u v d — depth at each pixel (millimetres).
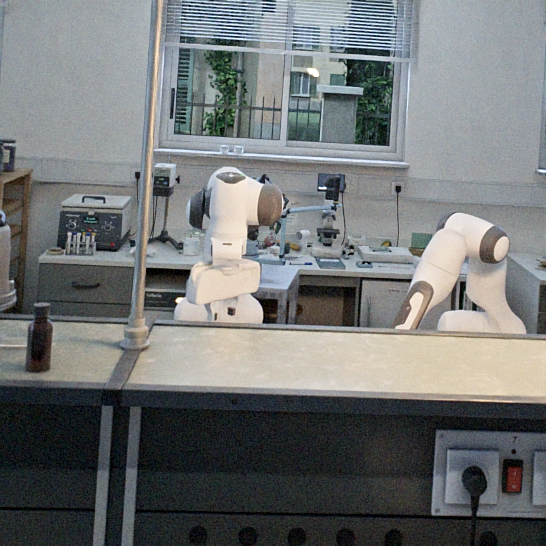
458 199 5398
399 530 1301
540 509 1313
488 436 1307
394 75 5491
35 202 5219
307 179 5317
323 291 5316
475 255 2256
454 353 1434
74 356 1300
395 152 5487
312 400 1193
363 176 5347
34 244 5217
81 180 5199
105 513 1260
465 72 5452
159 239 5033
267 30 5307
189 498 1274
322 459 1291
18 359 1272
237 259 1804
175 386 1193
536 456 1304
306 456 1289
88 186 5246
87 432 1262
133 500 1263
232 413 1280
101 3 5259
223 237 1840
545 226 5491
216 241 1835
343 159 5338
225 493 1279
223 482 1279
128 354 1313
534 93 5490
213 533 1277
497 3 5473
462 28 5452
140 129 5275
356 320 4661
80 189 5242
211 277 1825
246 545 1279
